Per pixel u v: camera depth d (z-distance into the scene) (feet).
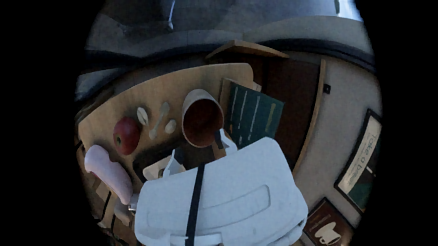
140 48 1.635
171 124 0.625
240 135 0.634
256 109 0.503
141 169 0.607
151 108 0.553
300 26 1.160
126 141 0.349
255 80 2.075
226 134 0.959
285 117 1.878
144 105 0.518
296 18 1.163
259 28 2.196
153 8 0.829
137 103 0.482
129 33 1.215
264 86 2.477
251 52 1.586
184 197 0.236
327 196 0.971
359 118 0.445
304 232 1.307
